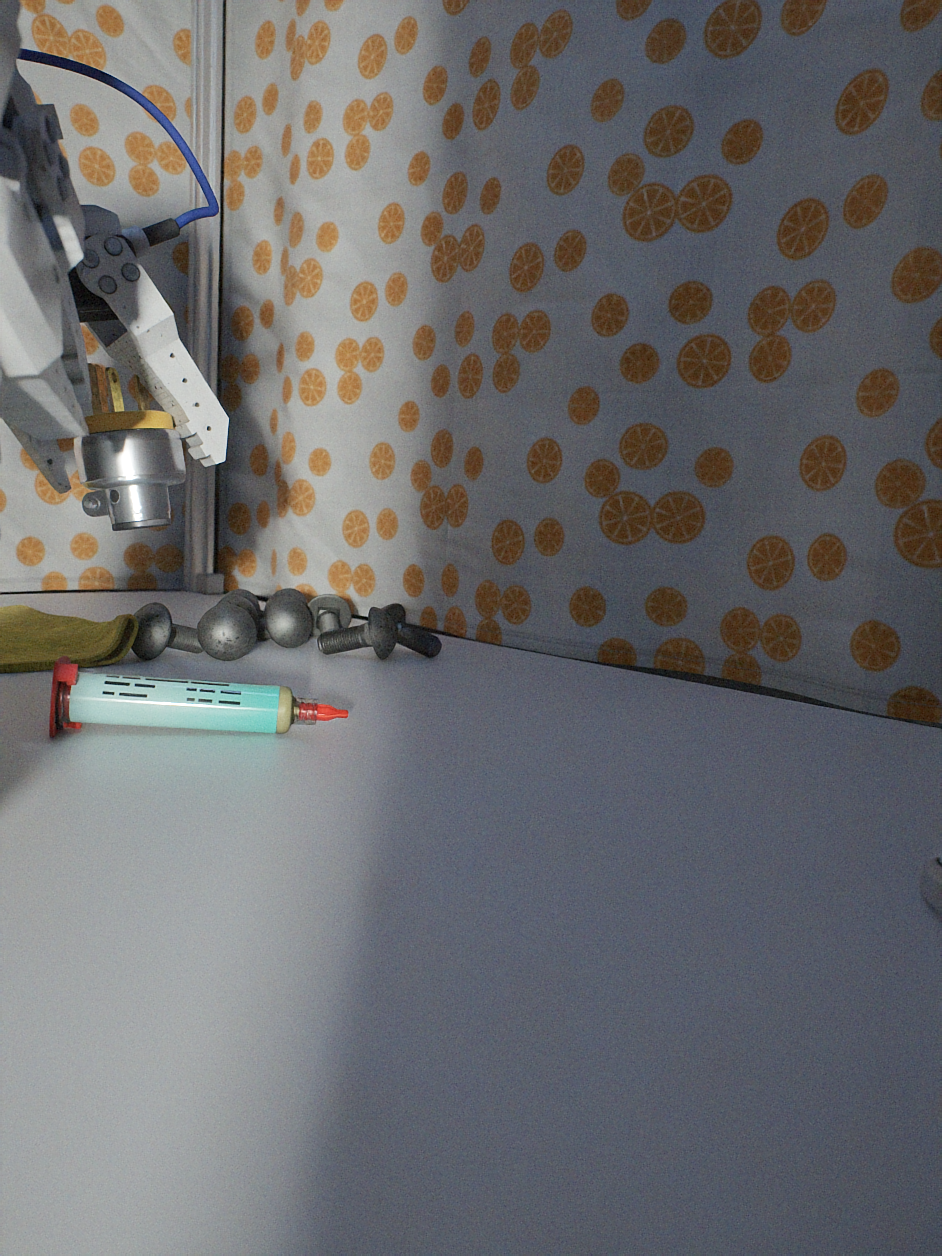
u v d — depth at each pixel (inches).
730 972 7.54
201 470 34.11
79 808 10.54
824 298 19.67
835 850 10.56
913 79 17.92
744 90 20.80
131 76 32.39
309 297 30.60
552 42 23.43
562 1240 4.69
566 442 23.60
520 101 24.24
